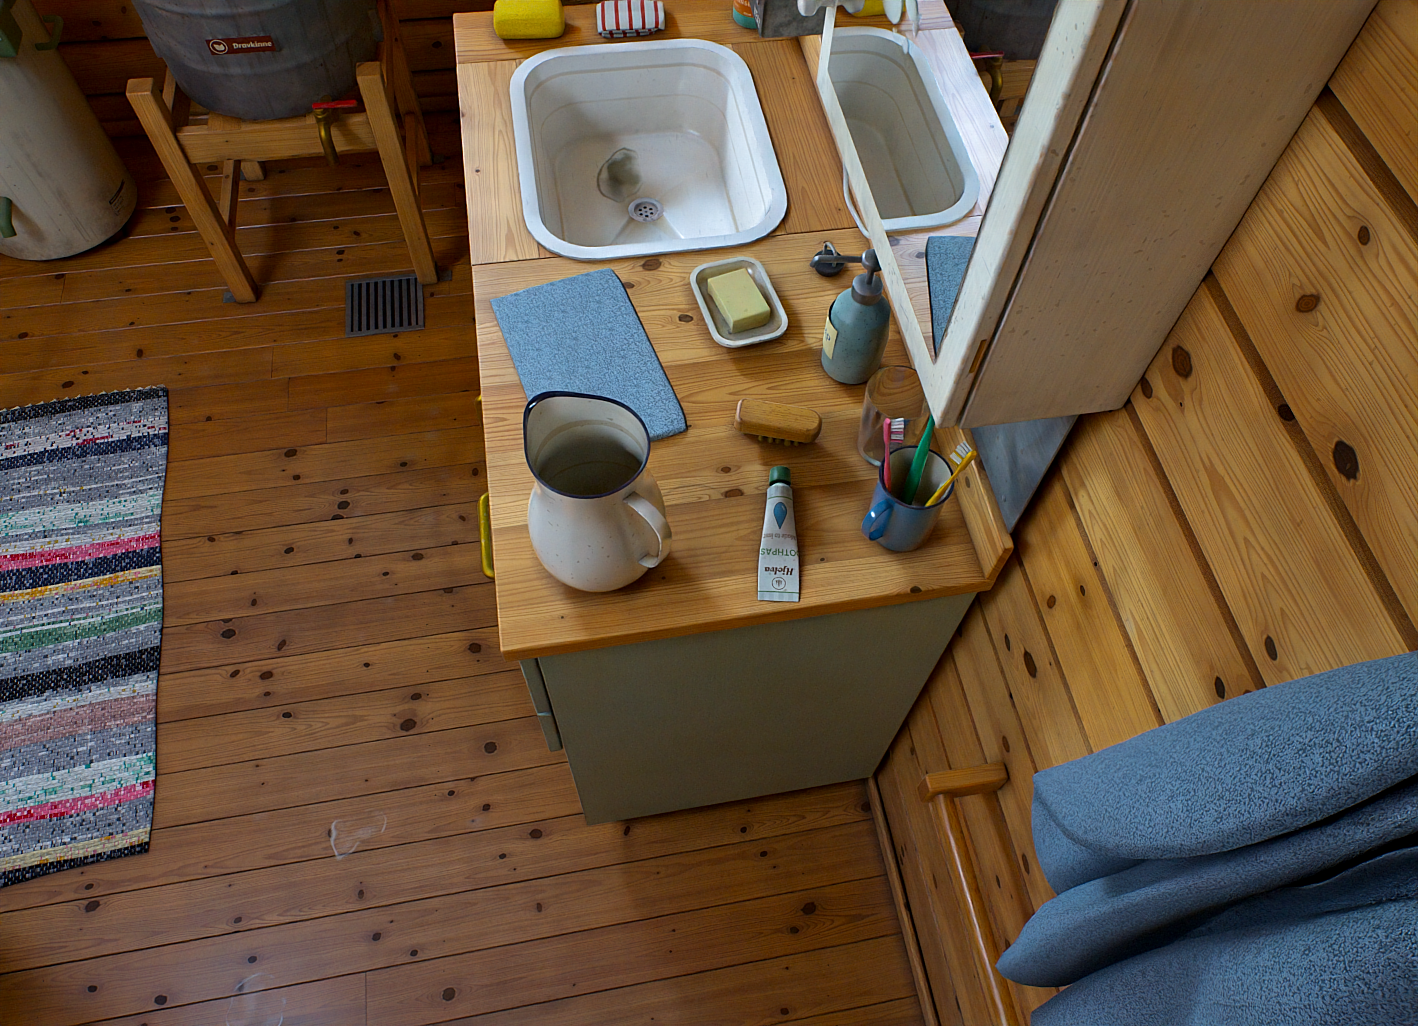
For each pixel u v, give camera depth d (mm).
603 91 1510
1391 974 419
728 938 1666
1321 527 604
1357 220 546
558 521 924
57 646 1858
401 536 2014
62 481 2034
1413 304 517
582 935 1657
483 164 1345
